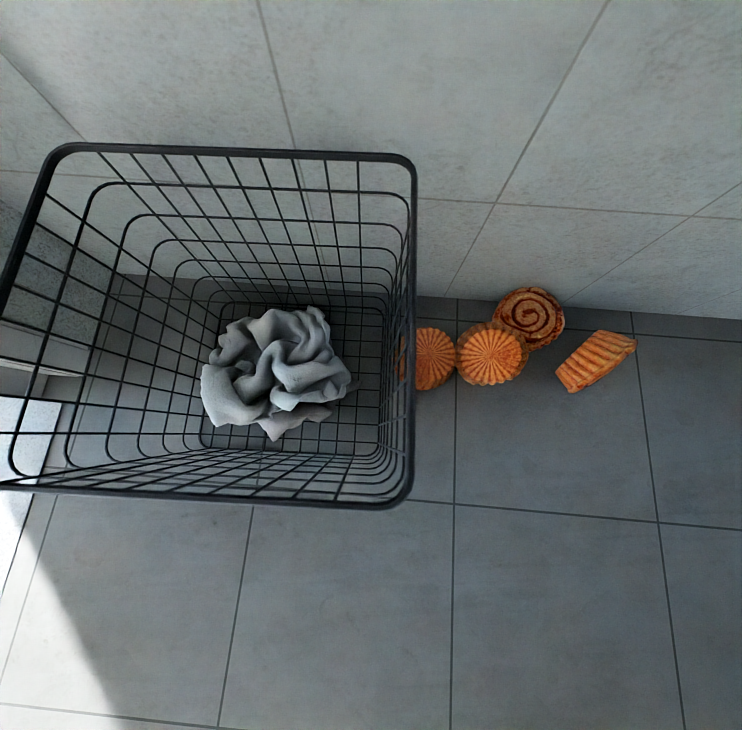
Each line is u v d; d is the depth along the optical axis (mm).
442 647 369
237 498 167
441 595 382
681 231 298
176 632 374
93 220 361
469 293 459
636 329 465
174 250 410
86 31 181
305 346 365
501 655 366
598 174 245
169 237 382
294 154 225
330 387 337
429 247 357
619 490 410
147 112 226
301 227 341
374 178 267
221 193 301
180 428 433
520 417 434
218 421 325
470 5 157
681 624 373
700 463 418
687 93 186
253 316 473
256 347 401
